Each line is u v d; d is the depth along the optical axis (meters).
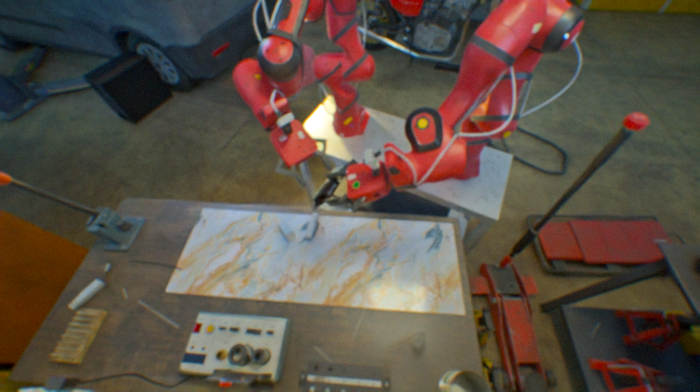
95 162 2.328
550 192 2.119
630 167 2.258
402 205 1.691
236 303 0.862
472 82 0.647
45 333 0.813
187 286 0.890
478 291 1.612
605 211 2.018
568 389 1.407
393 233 0.995
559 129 2.524
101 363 0.769
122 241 0.966
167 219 1.038
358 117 1.294
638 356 1.320
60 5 2.353
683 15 3.883
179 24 2.144
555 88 2.883
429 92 2.852
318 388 0.710
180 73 2.606
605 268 1.772
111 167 2.295
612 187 2.143
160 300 0.868
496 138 0.901
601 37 3.508
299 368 0.762
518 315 1.481
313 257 0.945
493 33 0.564
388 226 1.012
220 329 0.743
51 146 2.443
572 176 2.208
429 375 0.751
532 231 1.321
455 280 0.896
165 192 2.143
